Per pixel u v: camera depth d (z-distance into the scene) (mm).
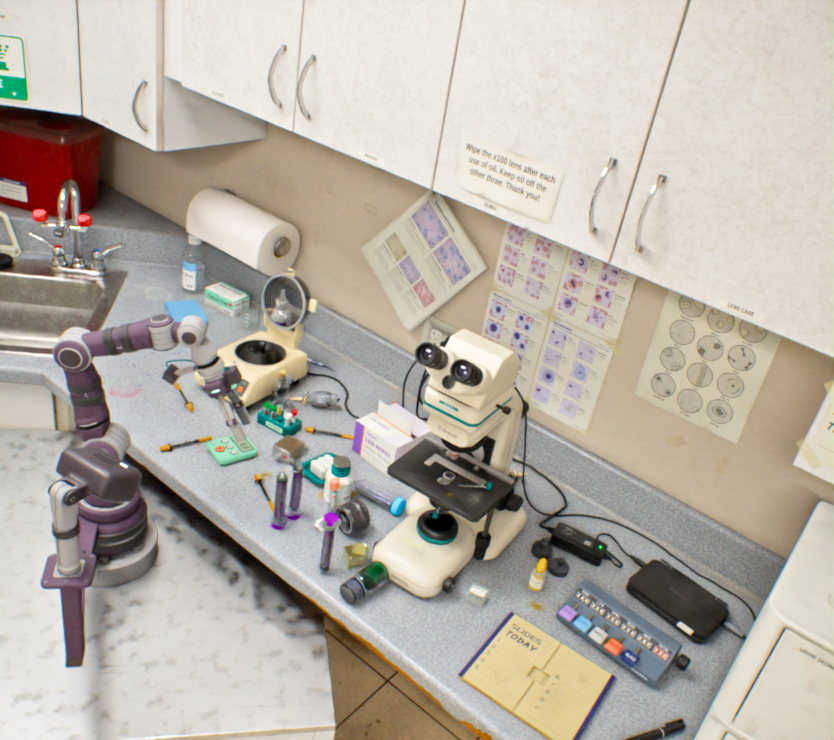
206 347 1282
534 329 1694
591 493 1707
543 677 1286
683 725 1242
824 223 986
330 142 1454
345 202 1923
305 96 1458
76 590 1080
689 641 1413
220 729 1240
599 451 1688
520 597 1436
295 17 1415
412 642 1308
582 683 1286
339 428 1788
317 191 1970
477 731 1220
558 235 1222
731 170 1035
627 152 1114
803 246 1009
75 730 1199
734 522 1544
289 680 1336
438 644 1314
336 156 1895
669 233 1112
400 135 1351
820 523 1200
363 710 2225
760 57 974
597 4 1077
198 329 1261
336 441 1744
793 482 1447
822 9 919
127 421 1681
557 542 1560
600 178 1123
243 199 2152
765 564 1506
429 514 1465
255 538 1453
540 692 1257
